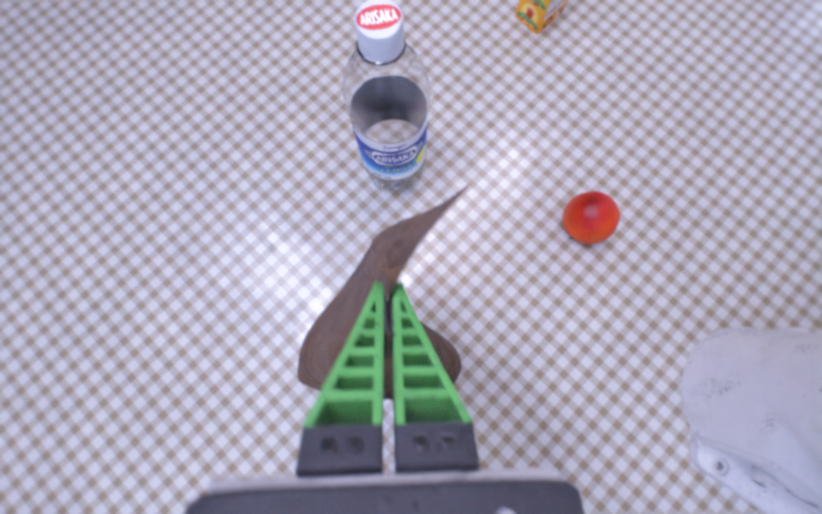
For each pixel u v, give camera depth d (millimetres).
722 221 464
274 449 413
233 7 526
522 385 426
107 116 493
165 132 489
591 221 416
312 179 476
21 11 525
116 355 433
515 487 102
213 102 497
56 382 428
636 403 422
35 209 468
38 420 420
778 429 328
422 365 146
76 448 414
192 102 497
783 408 323
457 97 498
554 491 102
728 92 499
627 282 449
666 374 428
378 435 117
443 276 451
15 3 528
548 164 479
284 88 501
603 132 488
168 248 458
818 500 344
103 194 472
